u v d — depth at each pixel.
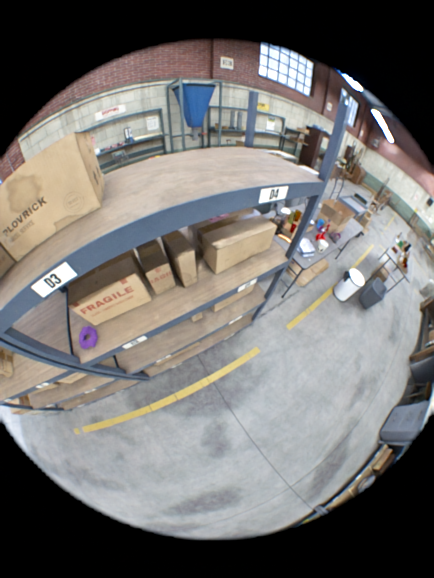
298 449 0.987
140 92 1.195
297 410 1.232
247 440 1.101
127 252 0.573
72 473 0.546
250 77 1.467
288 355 1.551
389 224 3.665
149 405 1.265
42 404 0.631
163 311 0.666
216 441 1.102
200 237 0.713
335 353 1.523
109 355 0.588
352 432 0.959
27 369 0.432
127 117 1.515
